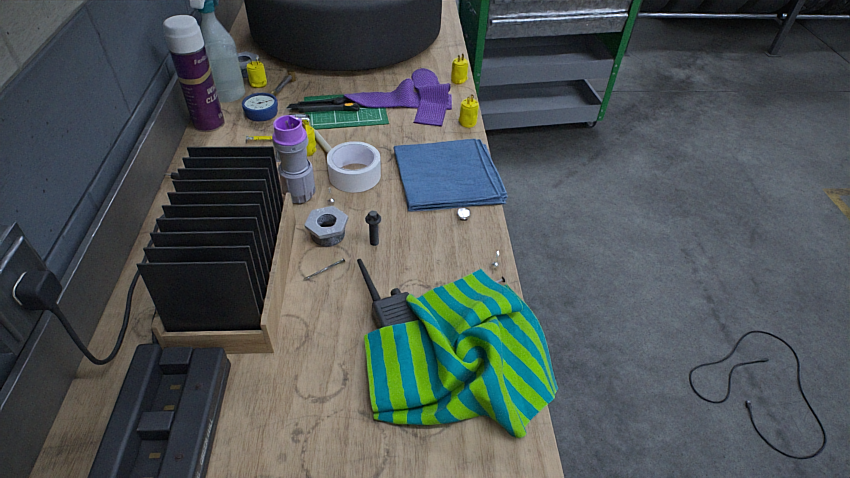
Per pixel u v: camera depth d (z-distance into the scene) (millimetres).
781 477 1550
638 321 1924
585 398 1706
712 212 2348
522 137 2703
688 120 2860
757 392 1739
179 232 689
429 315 754
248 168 785
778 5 3236
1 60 645
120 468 595
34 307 582
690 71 3241
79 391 716
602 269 2094
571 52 2686
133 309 812
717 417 1674
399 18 1248
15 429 615
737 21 3774
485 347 735
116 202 848
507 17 2233
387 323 767
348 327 801
